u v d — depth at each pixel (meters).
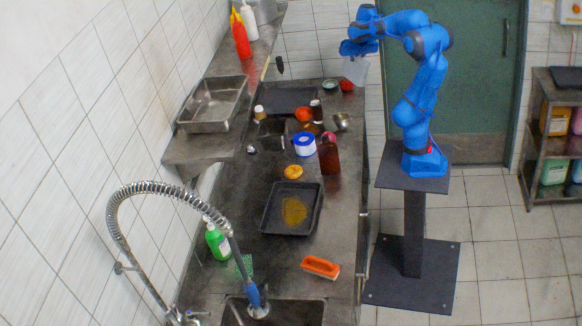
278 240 2.028
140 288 1.530
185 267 1.857
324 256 1.917
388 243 2.969
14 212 0.991
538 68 2.548
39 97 1.082
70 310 1.166
